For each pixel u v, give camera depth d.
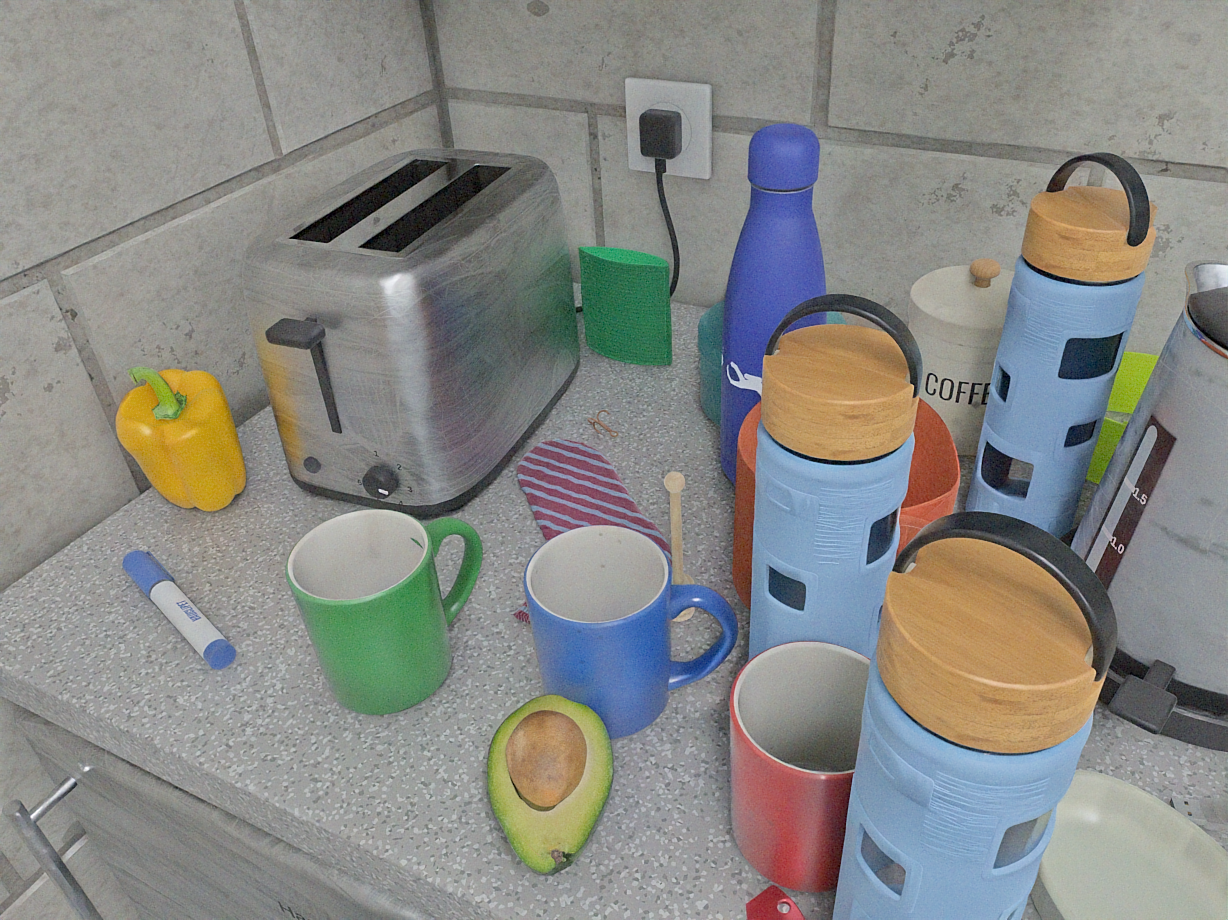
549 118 0.945
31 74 0.623
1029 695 0.274
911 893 0.343
